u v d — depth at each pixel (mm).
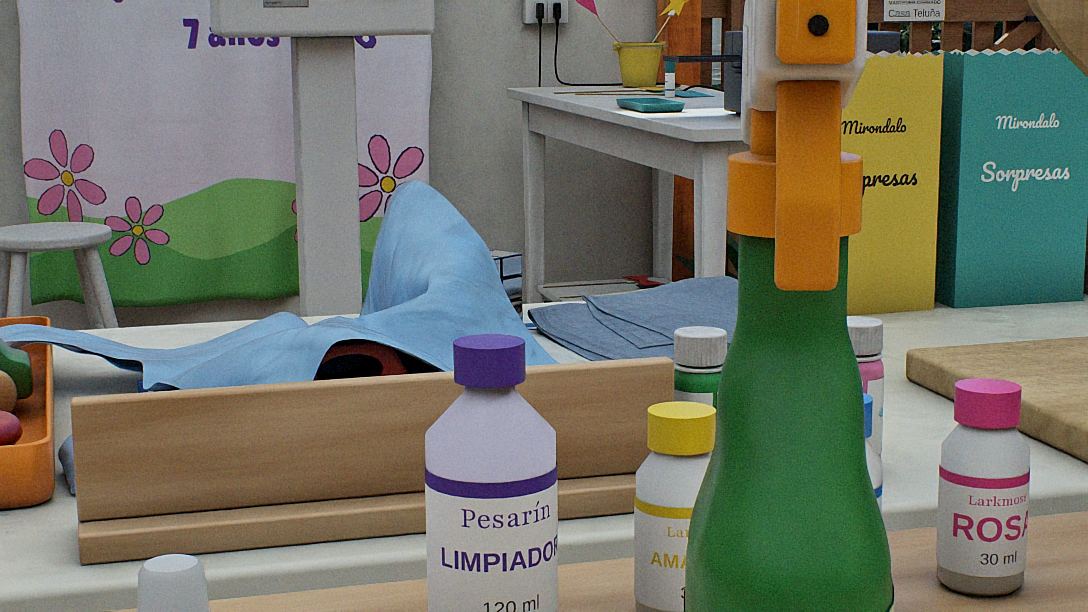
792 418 395
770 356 401
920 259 1349
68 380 1137
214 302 4574
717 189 3223
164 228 4425
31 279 4335
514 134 4716
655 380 846
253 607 605
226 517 787
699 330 868
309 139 2798
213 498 796
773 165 391
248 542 786
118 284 4375
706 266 3248
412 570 784
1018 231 1366
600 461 846
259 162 4459
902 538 675
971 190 1349
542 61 4699
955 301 1364
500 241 4762
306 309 2851
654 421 570
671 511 566
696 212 3258
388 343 943
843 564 387
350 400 805
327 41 2777
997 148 1349
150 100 4356
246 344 957
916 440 969
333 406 803
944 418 1017
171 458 787
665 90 4067
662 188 4613
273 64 4416
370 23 2741
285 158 4511
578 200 4803
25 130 4262
